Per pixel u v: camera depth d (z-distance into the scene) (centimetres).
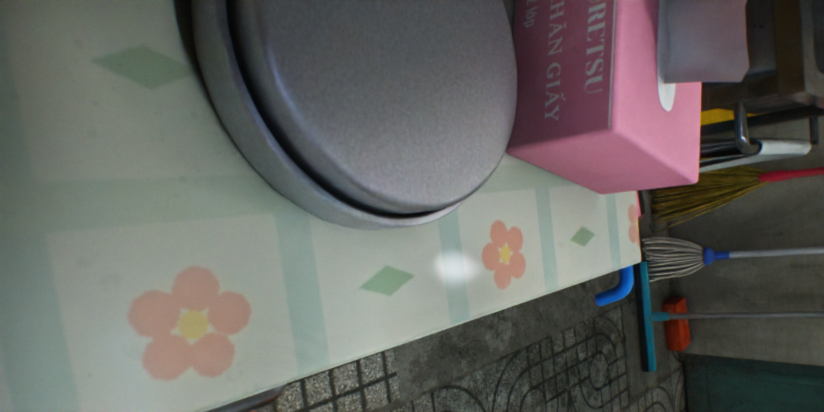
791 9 66.4
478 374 145.0
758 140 78.0
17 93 13.1
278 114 15.5
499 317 151.8
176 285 15.7
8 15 13.0
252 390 17.3
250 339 17.2
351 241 20.1
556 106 24.7
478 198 25.3
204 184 16.3
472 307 24.9
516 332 157.3
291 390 105.3
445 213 21.1
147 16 15.2
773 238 209.6
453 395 137.9
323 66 15.8
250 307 17.3
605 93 23.0
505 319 153.7
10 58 13.0
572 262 31.2
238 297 17.0
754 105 93.9
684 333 234.1
